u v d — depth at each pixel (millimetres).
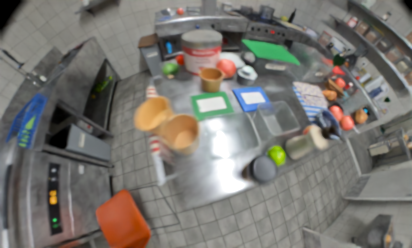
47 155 348
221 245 980
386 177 705
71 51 637
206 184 293
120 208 621
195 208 1083
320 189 1196
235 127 345
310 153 339
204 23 827
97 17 523
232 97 380
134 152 1202
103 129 1038
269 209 1110
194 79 399
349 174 1294
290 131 358
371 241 332
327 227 1035
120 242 549
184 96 370
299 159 329
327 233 949
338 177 1263
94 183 740
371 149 1446
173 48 1191
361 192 929
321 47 959
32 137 269
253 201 1130
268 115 369
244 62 427
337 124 339
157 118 341
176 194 1110
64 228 337
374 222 413
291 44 1397
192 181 293
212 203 1107
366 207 804
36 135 276
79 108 663
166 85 385
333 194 1180
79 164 618
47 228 233
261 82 421
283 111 382
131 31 917
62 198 398
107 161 1118
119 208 620
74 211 458
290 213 1099
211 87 354
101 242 842
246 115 361
